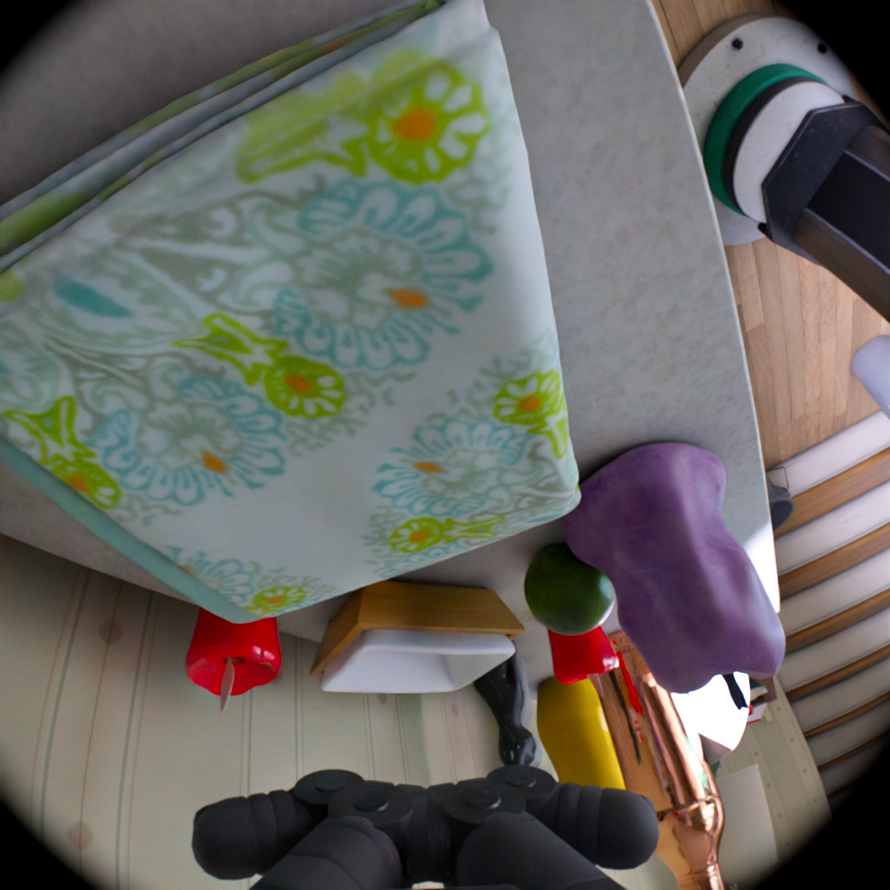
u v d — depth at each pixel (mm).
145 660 279
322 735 362
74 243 92
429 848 87
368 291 122
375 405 149
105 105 110
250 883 253
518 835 80
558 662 368
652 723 423
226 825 86
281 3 102
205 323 118
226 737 296
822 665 1991
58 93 105
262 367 136
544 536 310
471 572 332
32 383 121
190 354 130
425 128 90
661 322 193
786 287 1210
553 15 111
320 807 93
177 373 134
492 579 346
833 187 806
